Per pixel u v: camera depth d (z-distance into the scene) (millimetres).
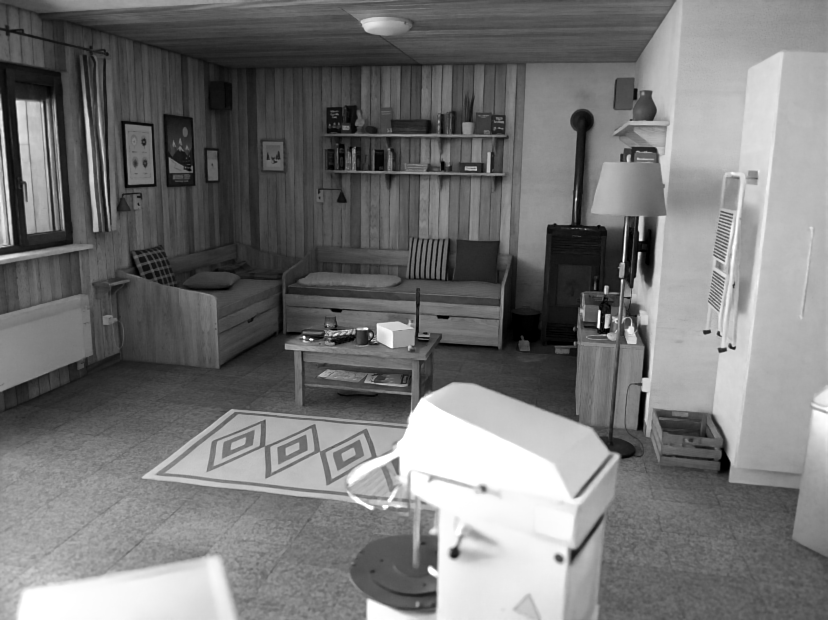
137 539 2782
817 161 2971
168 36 5041
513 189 6349
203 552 2702
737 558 2709
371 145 6562
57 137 4539
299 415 4200
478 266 6358
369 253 6741
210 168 6456
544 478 1598
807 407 3176
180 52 5780
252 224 6987
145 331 5212
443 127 6381
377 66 6406
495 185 6378
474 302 5814
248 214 6976
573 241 5723
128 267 5329
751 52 3457
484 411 1797
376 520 2978
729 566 2653
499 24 4469
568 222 6296
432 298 5889
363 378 4480
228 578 2534
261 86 6689
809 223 3026
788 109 2957
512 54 5661
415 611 1884
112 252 5124
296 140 6716
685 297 3760
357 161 6509
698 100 3556
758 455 3268
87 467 3431
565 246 5742
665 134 3834
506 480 1645
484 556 1721
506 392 4712
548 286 5840
